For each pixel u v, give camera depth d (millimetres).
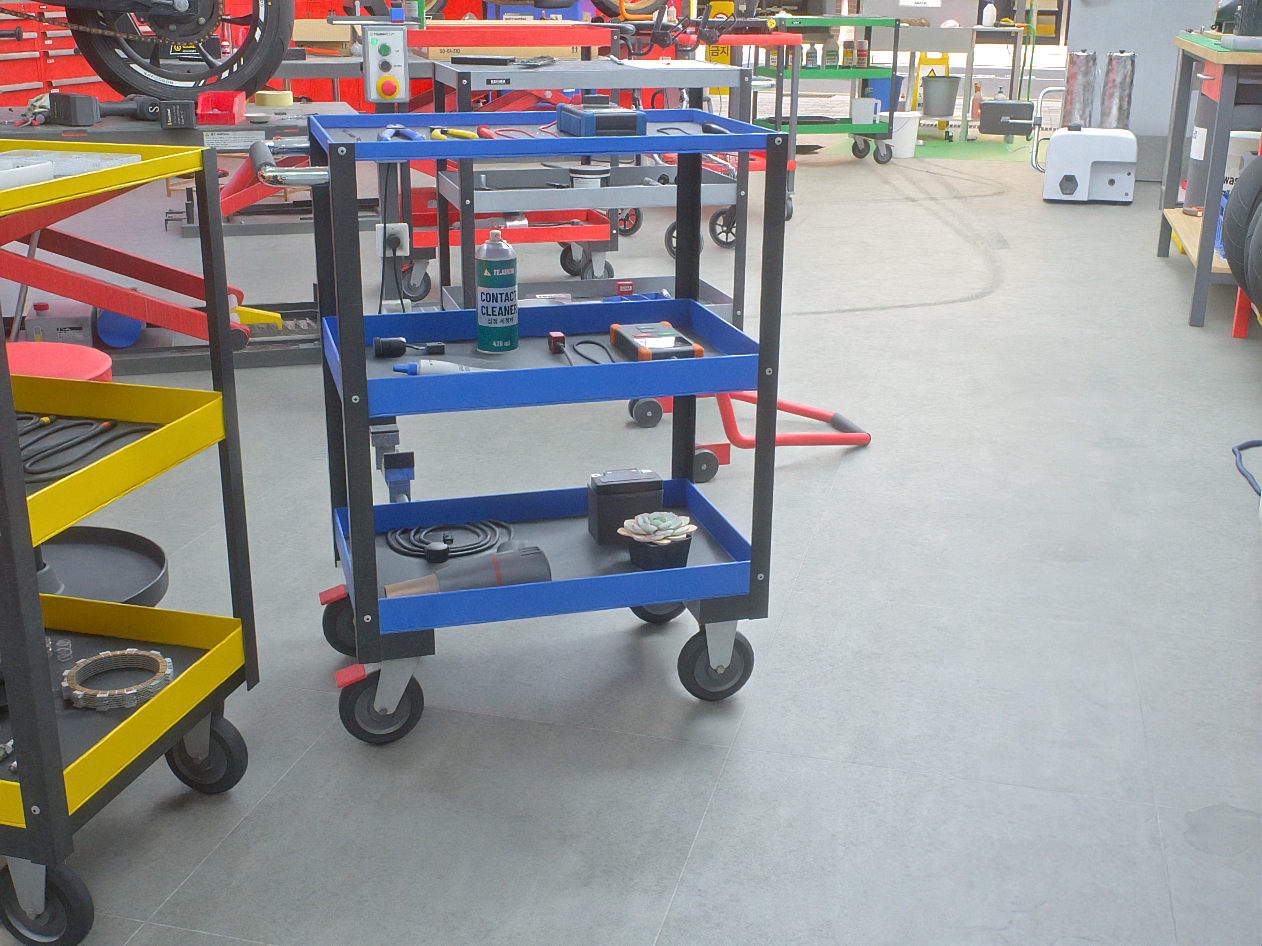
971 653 2457
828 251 6059
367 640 2046
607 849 1896
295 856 1875
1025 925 1751
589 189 3693
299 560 2821
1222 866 1871
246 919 1749
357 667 2118
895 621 2577
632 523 2280
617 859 1875
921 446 3543
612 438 3583
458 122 2240
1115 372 4229
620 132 2030
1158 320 4882
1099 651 2469
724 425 3280
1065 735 2193
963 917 1765
